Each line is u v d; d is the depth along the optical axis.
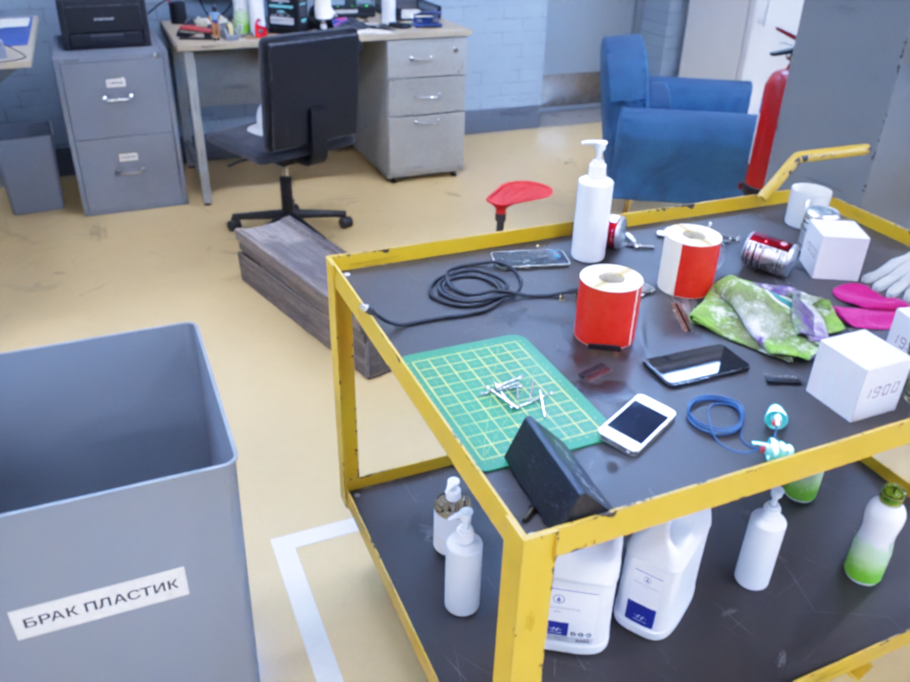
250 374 2.573
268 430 2.319
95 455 1.520
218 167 4.340
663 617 1.413
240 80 4.210
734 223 1.778
